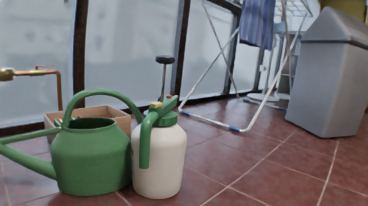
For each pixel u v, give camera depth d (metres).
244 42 0.993
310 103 1.086
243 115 1.357
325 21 0.937
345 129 1.015
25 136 0.390
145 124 0.389
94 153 0.431
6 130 0.691
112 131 0.474
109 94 0.464
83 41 0.848
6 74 0.585
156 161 0.441
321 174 0.641
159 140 0.432
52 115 0.738
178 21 1.259
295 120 1.209
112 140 0.465
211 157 0.743
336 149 0.874
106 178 0.464
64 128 0.423
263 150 0.831
